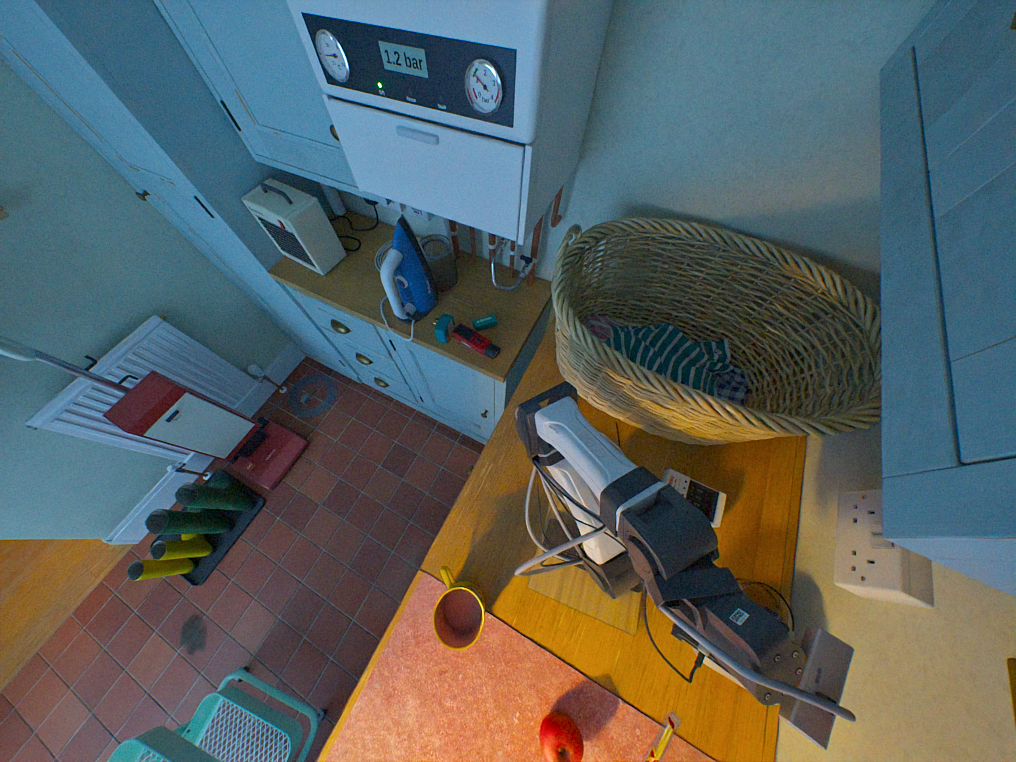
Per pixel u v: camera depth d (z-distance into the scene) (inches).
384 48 16.70
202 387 56.93
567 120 20.59
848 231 22.70
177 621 54.48
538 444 20.26
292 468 65.60
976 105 9.97
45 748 47.90
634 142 24.42
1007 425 6.07
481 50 14.81
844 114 18.54
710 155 22.91
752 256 25.50
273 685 50.32
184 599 55.89
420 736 20.77
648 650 22.41
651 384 20.05
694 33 18.74
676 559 11.60
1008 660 6.81
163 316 47.47
